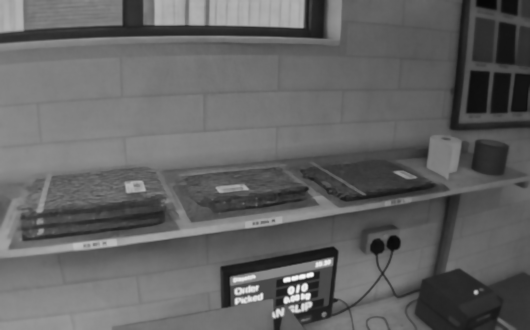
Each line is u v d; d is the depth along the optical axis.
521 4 1.545
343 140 1.409
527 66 1.655
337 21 1.299
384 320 1.562
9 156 1.024
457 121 1.556
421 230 1.685
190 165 1.232
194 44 1.136
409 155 1.490
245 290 1.250
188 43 1.128
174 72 1.136
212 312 1.038
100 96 1.078
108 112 1.098
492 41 1.529
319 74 1.305
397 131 1.487
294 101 1.299
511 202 1.889
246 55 1.201
